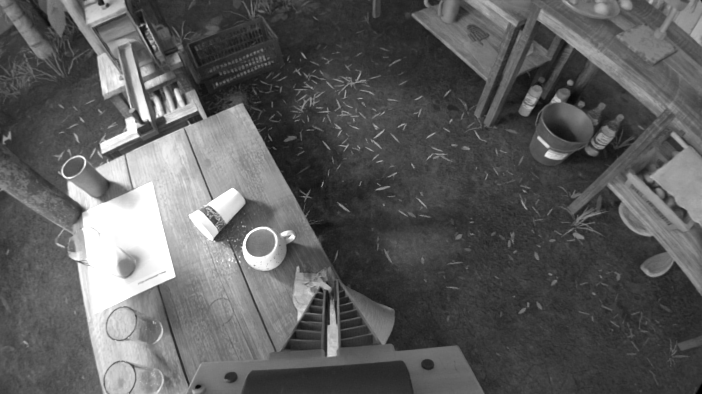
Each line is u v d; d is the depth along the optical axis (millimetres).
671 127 1113
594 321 1509
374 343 196
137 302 761
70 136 2240
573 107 1818
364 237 1779
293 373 137
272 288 768
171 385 672
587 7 1333
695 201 1076
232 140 984
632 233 1712
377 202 1877
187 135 1010
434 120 2146
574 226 1752
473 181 1916
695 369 1331
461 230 1774
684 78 1123
